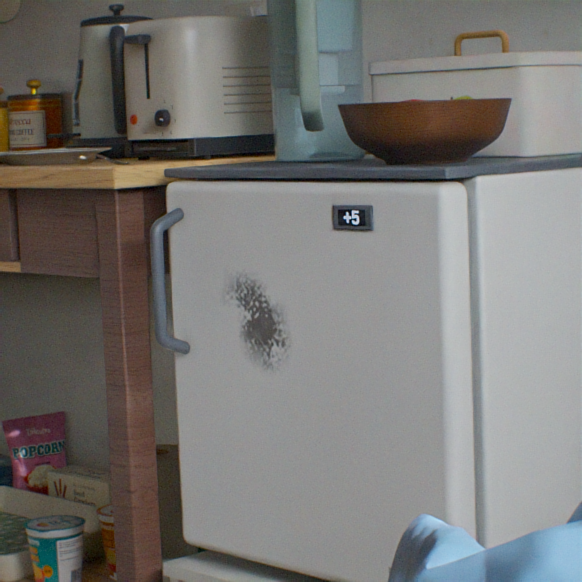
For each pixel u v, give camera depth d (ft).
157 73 7.057
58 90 9.643
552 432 6.012
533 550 0.996
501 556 1.014
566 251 6.011
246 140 7.164
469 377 5.653
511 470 5.849
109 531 7.939
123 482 6.863
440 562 1.080
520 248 5.814
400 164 5.916
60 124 9.442
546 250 5.924
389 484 5.849
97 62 7.874
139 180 6.655
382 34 7.708
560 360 6.022
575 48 6.908
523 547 1.004
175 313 6.630
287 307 6.140
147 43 7.088
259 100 7.195
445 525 1.219
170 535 7.297
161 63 7.029
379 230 5.750
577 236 6.055
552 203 5.934
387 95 6.683
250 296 6.282
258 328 6.268
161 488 7.264
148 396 6.864
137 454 6.839
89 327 9.671
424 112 5.689
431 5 7.467
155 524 6.929
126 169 6.604
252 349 6.307
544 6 7.002
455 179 5.711
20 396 10.293
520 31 7.112
